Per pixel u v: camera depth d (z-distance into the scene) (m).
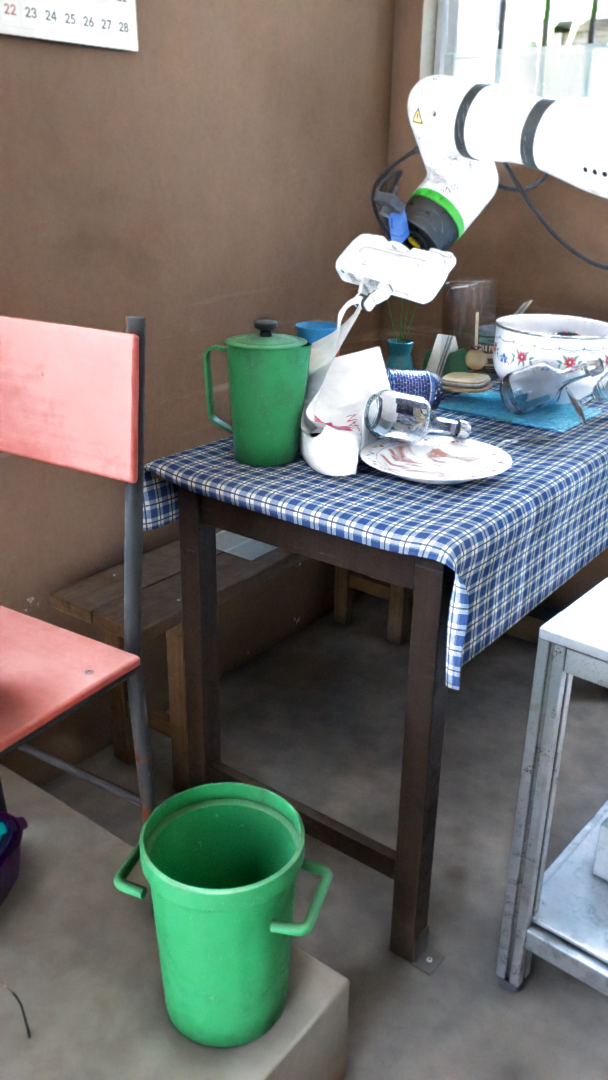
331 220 2.233
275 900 1.072
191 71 1.771
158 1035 1.159
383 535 1.227
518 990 1.453
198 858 1.223
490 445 1.518
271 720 2.153
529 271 2.220
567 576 1.555
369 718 2.167
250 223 2.007
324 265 2.254
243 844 1.225
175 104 1.759
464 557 1.191
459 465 1.480
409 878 1.447
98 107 1.622
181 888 1.029
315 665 2.391
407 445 1.533
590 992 1.457
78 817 1.540
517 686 2.310
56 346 1.074
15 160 1.518
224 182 1.914
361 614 2.665
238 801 1.209
